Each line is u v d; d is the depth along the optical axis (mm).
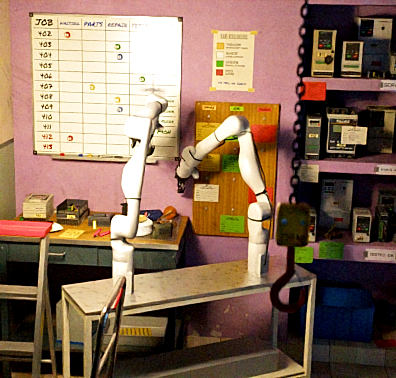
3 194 3956
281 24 3818
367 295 4473
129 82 3942
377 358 4169
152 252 3625
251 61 3873
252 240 3480
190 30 3866
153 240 3627
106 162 4066
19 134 4075
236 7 3820
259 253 3480
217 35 3859
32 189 4139
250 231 3485
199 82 3922
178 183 3924
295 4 3790
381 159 4039
